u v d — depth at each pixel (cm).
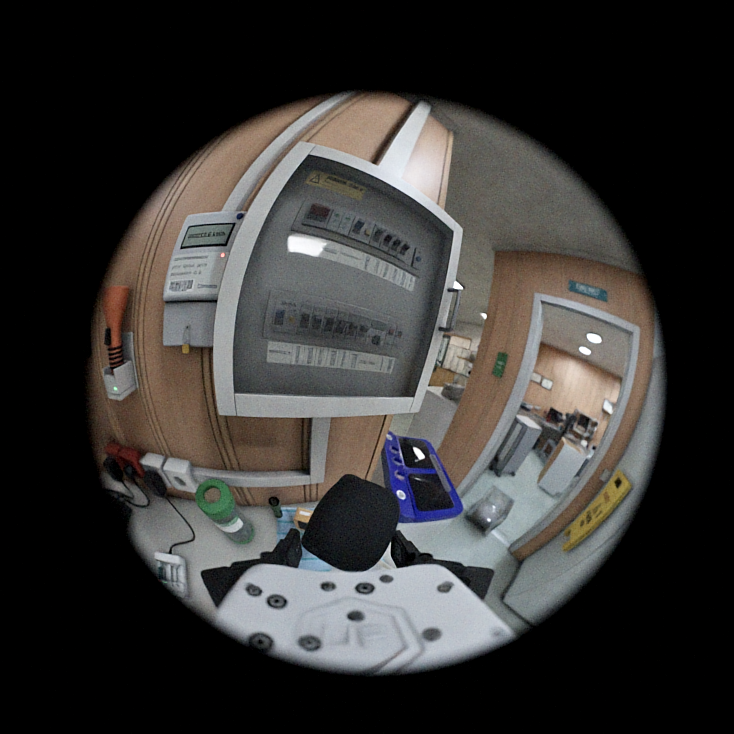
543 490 130.1
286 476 33.7
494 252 101.1
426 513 56.2
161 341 11.7
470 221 79.8
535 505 107.3
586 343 121.9
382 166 13.7
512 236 69.5
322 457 36.4
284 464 34.6
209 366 19.8
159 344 11.5
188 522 13.5
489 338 121.5
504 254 92.9
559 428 208.2
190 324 12.6
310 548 7.2
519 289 89.8
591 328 83.8
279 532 29.2
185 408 18.1
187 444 19.3
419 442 112.5
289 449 34.0
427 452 102.4
